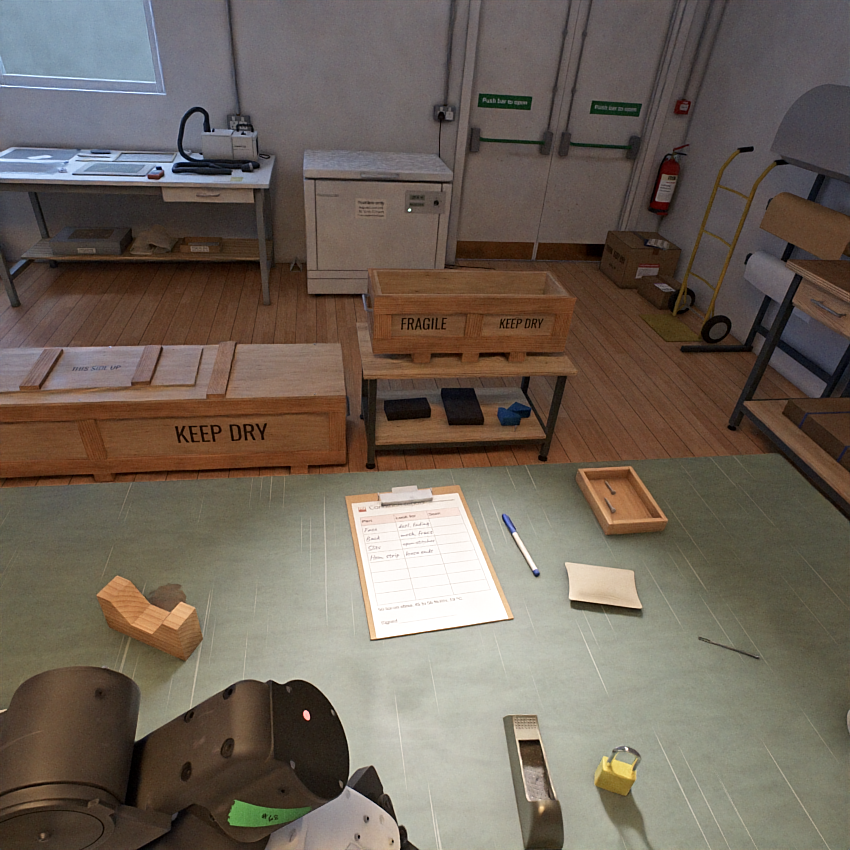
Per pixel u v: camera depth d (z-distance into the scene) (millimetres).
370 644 877
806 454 2580
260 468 2554
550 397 3185
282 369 2475
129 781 270
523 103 4225
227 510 1086
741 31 3815
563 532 1095
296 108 3954
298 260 4482
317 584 962
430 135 4176
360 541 1041
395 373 2311
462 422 2649
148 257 3916
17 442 2275
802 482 1265
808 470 2545
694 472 1269
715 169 4110
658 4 3981
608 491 1192
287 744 267
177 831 272
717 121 4071
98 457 2346
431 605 938
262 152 4082
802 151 2862
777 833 702
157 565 971
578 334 3851
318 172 3576
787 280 3102
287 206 4320
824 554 1090
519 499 1163
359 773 414
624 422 3032
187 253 4013
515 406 2733
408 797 708
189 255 3985
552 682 844
